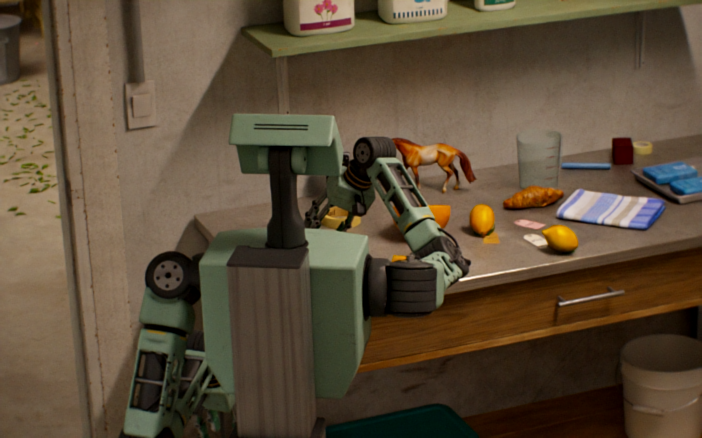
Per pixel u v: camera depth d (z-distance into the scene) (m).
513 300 4.046
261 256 3.132
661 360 4.744
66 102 4.167
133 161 4.290
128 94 4.219
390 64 4.451
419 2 4.230
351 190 3.795
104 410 4.475
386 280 3.275
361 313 3.267
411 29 4.197
